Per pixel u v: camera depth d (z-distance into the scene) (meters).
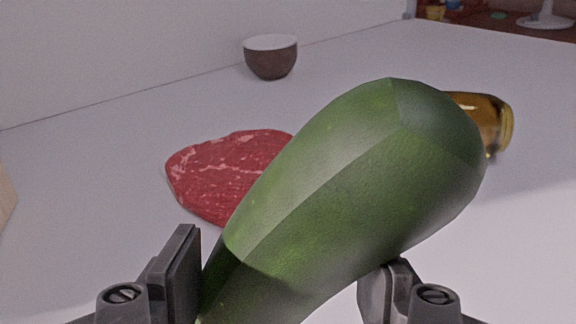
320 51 0.924
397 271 0.109
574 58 0.778
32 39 0.637
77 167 0.534
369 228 0.098
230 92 0.735
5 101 0.646
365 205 0.094
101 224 0.425
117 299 0.099
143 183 0.490
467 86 0.688
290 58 0.749
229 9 0.823
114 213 0.441
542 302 0.306
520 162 0.475
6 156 0.576
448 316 0.093
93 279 0.358
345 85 0.728
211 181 0.451
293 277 0.116
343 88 0.716
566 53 0.807
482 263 0.344
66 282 0.357
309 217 0.104
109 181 0.499
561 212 0.394
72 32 0.668
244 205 0.128
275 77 0.770
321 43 0.983
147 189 0.478
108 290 0.102
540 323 0.291
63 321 0.320
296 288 0.118
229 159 0.489
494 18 1.837
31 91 0.663
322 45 0.967
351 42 0.974
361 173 0.092
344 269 0.111
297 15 0.931
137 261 0.374
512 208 0.404
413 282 0.119
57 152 0.576
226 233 0.135
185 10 0.769
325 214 0.101
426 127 0.089
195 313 0.136
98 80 0.721
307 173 0.103
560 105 0.601
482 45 0.888
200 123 0.628
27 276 0.366
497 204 0.411
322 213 0.101
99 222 0.429
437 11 1.745
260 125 0.608
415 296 0.101
